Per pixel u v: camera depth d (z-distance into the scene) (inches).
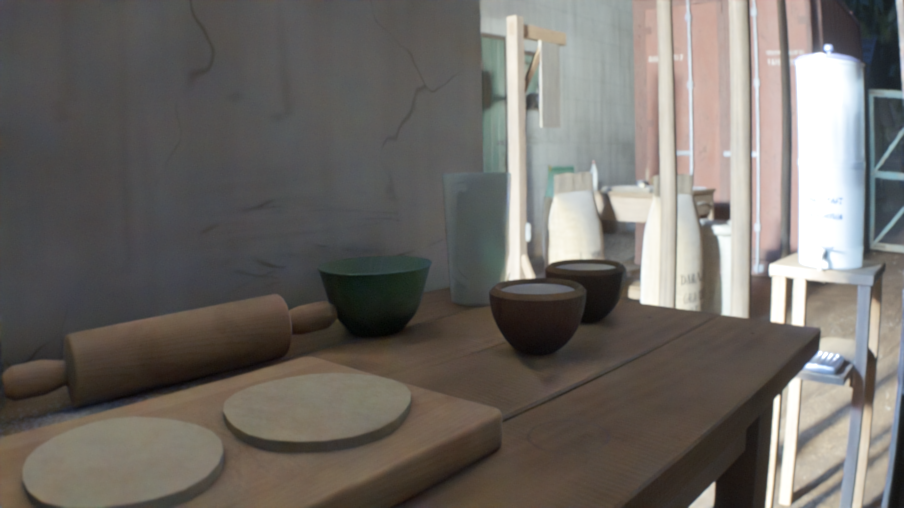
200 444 17.10
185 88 33.17
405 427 19.27
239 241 36.13
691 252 172.91
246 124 36.01
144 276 32.12
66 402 23.63
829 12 266.01
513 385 25.90
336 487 15.62
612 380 26.17
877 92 330.91
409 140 44.75
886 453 102.87
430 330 34.84
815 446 111.36
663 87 145.43
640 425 21.58
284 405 20.17
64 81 28.15
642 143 313.54
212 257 34.97
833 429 117.36
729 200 284.53
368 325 32.90
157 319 25.60
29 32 26.38
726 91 280.61
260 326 28.50
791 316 207.96
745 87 94.88
